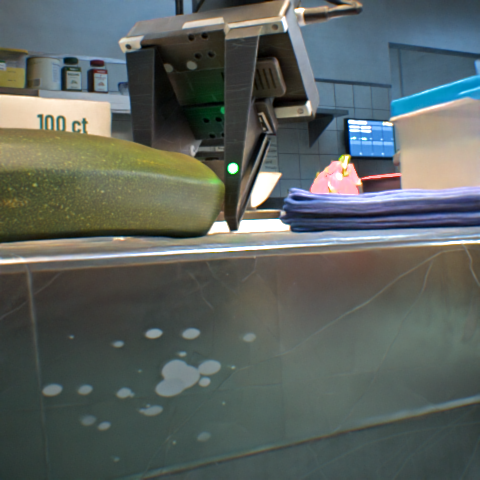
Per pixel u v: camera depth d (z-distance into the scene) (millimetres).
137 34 424
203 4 450
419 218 409
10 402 143
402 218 414
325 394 182
